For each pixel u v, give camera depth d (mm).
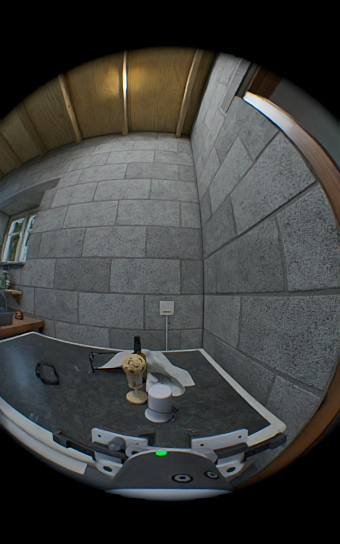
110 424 158
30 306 757
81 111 578
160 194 992
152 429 91
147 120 941
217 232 728
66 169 936
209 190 802
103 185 951
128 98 587
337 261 136
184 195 1014
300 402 130
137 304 874
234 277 563
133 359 272
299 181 196
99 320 830
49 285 807
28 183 864
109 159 997
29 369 230
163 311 873
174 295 909
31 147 702
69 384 257
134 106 714
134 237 925
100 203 929
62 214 882
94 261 874
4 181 797
